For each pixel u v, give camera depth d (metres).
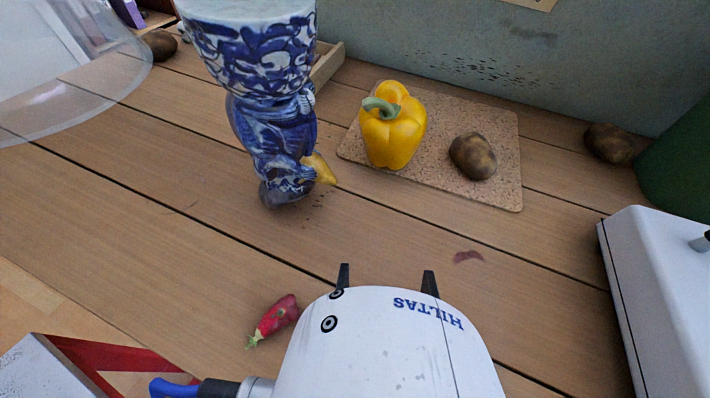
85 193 0.316
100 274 0.260
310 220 0.311
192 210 0.310
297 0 0.154
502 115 0.458
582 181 0.377
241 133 0.202
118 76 0.472
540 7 0.382
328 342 0.077
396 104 0.306
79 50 1.189
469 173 0.340
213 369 0.218
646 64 0.382
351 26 0.514
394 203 0.334
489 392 0.068
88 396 0.276
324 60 0.462
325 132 0.410
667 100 0.402
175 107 0.427
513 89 0.479
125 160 0.352
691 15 0.332
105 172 0.338
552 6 0.376
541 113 0.477
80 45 1.248
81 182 0.326
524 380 0.226
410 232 0.309
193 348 0.226
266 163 0.224
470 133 0.357
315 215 0.316
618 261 0.262
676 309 0.203
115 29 1.337
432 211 0.330
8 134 0.369
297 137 0.218
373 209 0.326
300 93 0.195
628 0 0.344
